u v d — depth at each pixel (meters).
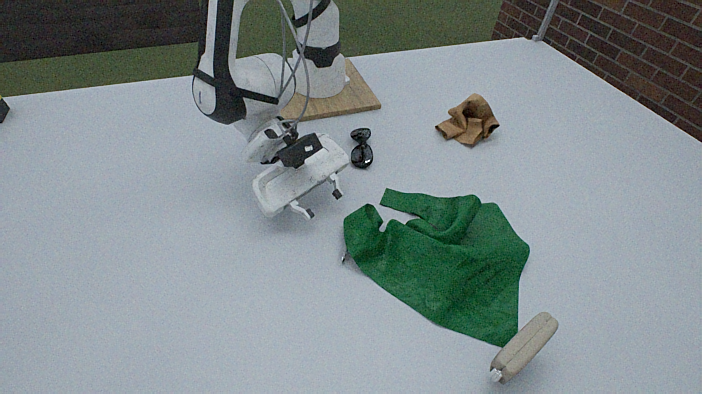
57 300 0.583
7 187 0.742
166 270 0.631
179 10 3.365
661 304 0.639
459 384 0.529
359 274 0.646
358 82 1.081
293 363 0.536
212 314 0.581
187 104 0.981
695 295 0.655
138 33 2.903
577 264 0.688
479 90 1.120
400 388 0.521
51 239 0.662
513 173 0.859
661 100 1.901
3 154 0.808
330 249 0.680
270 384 0.515
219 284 0.618
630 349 0.579
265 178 0.658
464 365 0.548
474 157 0.892
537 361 0.558
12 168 0.780
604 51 2.115
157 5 3.333
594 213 0.783
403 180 0.821
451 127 0.936
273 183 0.666
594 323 0.607
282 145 0.680
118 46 2.836
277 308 0.594
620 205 0.805
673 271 0.689
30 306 0.574
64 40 2.746
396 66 1.199
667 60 1.833
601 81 1.207
